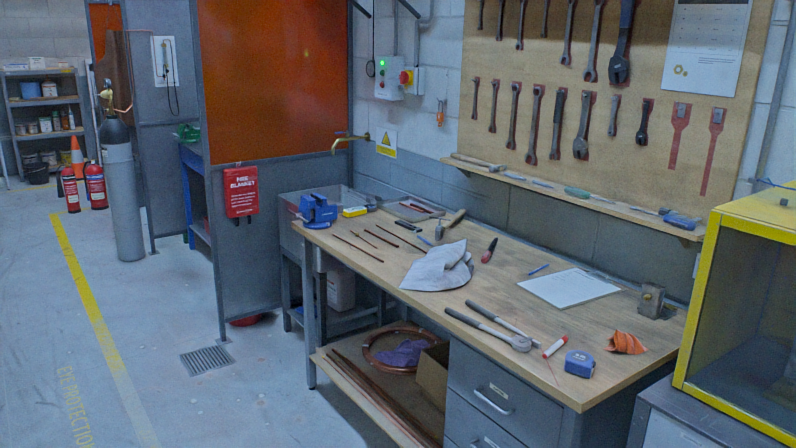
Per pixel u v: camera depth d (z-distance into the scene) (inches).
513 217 96.99
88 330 132.47
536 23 84.66
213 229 119.83
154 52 160.09
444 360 100.19
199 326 135.54
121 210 164.73
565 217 87.90
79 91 269.05
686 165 69.97
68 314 139.41
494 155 96.94
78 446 96.08
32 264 167.31
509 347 63.45
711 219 49.33
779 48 59.86
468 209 106.11
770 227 45.46
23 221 202.74
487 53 93.92
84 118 259.80
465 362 70.05
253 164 121.05
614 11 74.01
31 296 147.94
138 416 103.98
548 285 78.42
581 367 57.81
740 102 63.44
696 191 69.52
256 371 118.60
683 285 73.96
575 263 87.94
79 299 147.06
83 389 111.15
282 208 121.88
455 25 99.91
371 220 103.40
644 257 77.95
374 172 130.17
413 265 81.14
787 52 58.63
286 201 119.48
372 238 94.80
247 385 113.94
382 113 123.33
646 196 75.21
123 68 211.87
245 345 128.05
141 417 103.74
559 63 82.65
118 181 161.84
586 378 58.00
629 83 74.20
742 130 63.82
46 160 258.92
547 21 82.98
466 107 100.40
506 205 97.87
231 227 122.59
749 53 61.71
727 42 63.27
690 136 68.89
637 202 76.46
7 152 258.72
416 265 80.75
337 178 134.95
